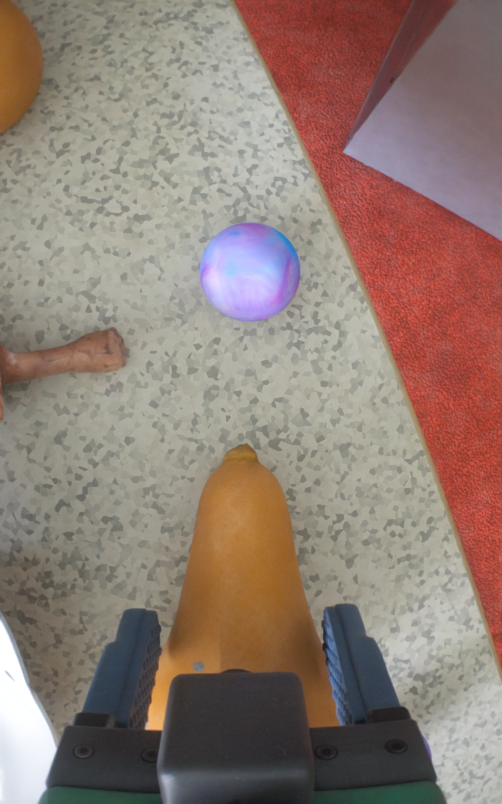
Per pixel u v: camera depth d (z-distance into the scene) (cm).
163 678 17.8
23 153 21.7
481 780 24.4
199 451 22.6
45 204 21.8
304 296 23.6
